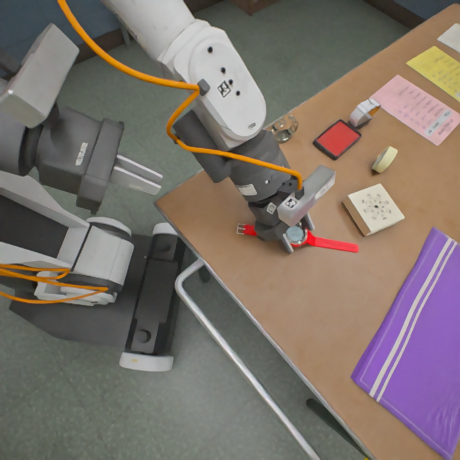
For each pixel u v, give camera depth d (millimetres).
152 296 963
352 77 676
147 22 245
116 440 943
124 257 595
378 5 2115
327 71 1801
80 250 491
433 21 802
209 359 1063
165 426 967
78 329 925
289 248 450
